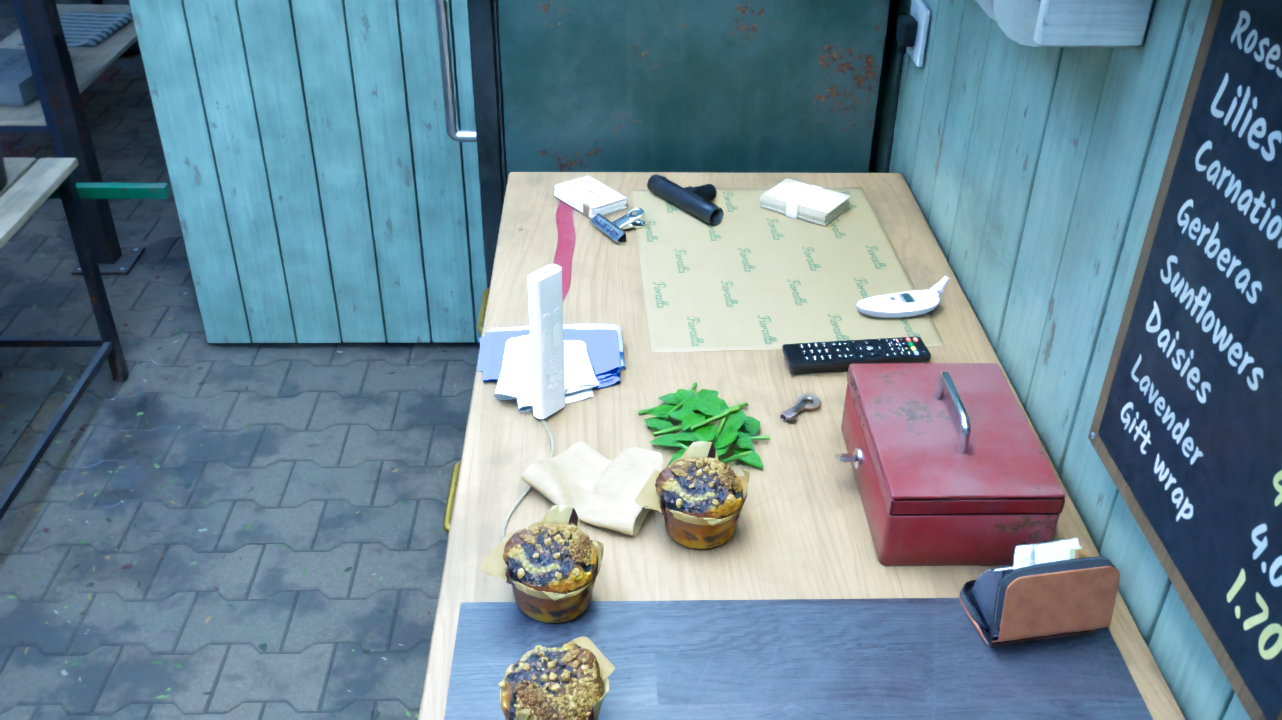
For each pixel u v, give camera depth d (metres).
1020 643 1.010
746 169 1.908
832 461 1.221
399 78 2.645
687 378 1.348
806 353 1.360
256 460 2.653
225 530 2.454
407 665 2.152
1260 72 0.813
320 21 2.569
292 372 2.957
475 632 1.011
